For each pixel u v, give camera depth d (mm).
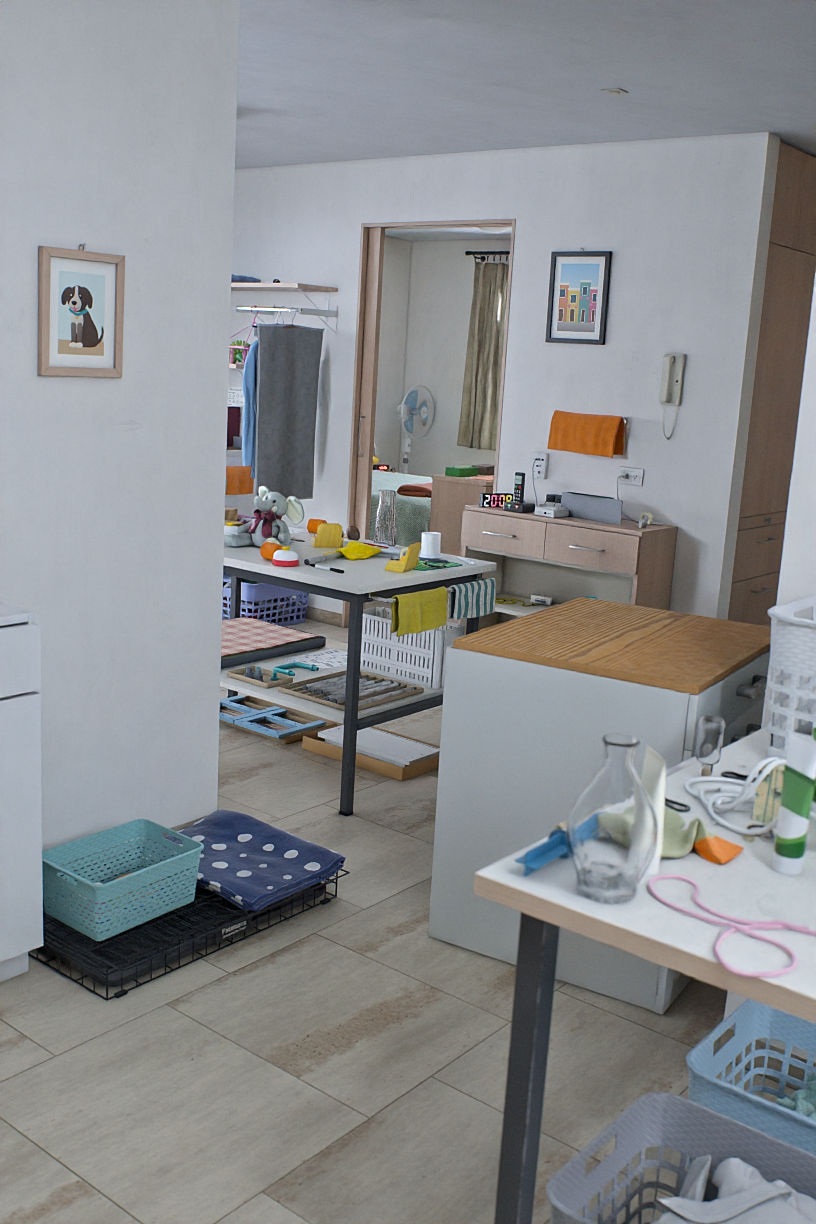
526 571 5703
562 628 3088
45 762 3085
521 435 5636
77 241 2890
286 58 4022
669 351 5117
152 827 3058
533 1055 1579
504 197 5530
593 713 2730
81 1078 2381
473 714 2898
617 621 3214
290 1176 2132
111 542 3129
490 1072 2488
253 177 6499
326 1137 2247
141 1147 2185
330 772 4235
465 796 2944
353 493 6359
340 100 4644
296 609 6493
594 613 3303
